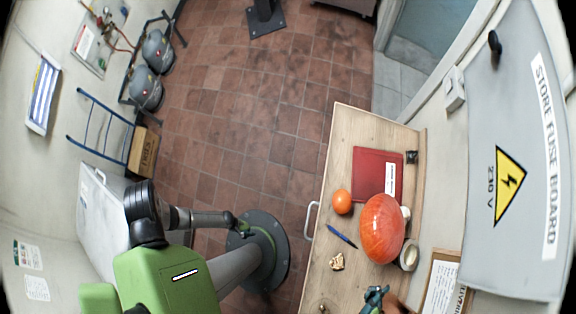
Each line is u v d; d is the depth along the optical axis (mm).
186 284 443
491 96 175
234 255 999
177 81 1969
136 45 1577
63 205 787
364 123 724
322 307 613
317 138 1690
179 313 366
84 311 118
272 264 1442
